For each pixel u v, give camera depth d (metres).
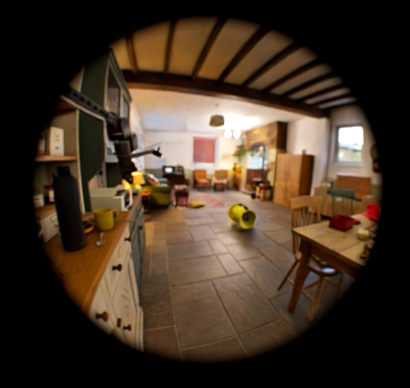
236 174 7.745
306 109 3.200
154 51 1.738
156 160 6.857
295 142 4.637
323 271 1.009
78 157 0.803
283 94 2.849
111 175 1.828
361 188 2.820
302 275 1.047
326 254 0.877
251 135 6.219
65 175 0.445
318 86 2.367
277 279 1.553
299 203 1.326
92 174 0.938
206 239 2.444
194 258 1.942
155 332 0.969
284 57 1.659
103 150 0.936
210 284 1.500
